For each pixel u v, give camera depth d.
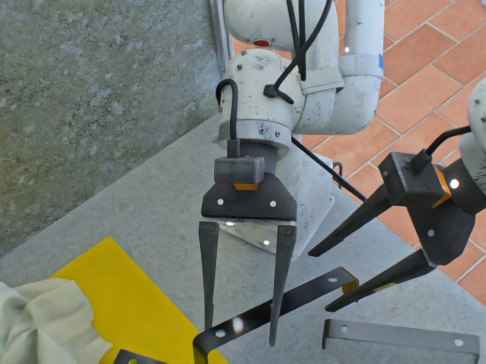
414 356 1.013
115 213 1.191
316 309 1.066
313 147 2.264
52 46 0.987
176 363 1.031
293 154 1.013
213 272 0.815
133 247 1.150
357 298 0.752
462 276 1.971
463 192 0.669
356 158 2.227
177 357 1.036
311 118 0.838
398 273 0.710
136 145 1.212
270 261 1.118
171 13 1.094
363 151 2.241
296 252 1.118
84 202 1.208
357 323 1.006
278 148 0.836
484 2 2.571
